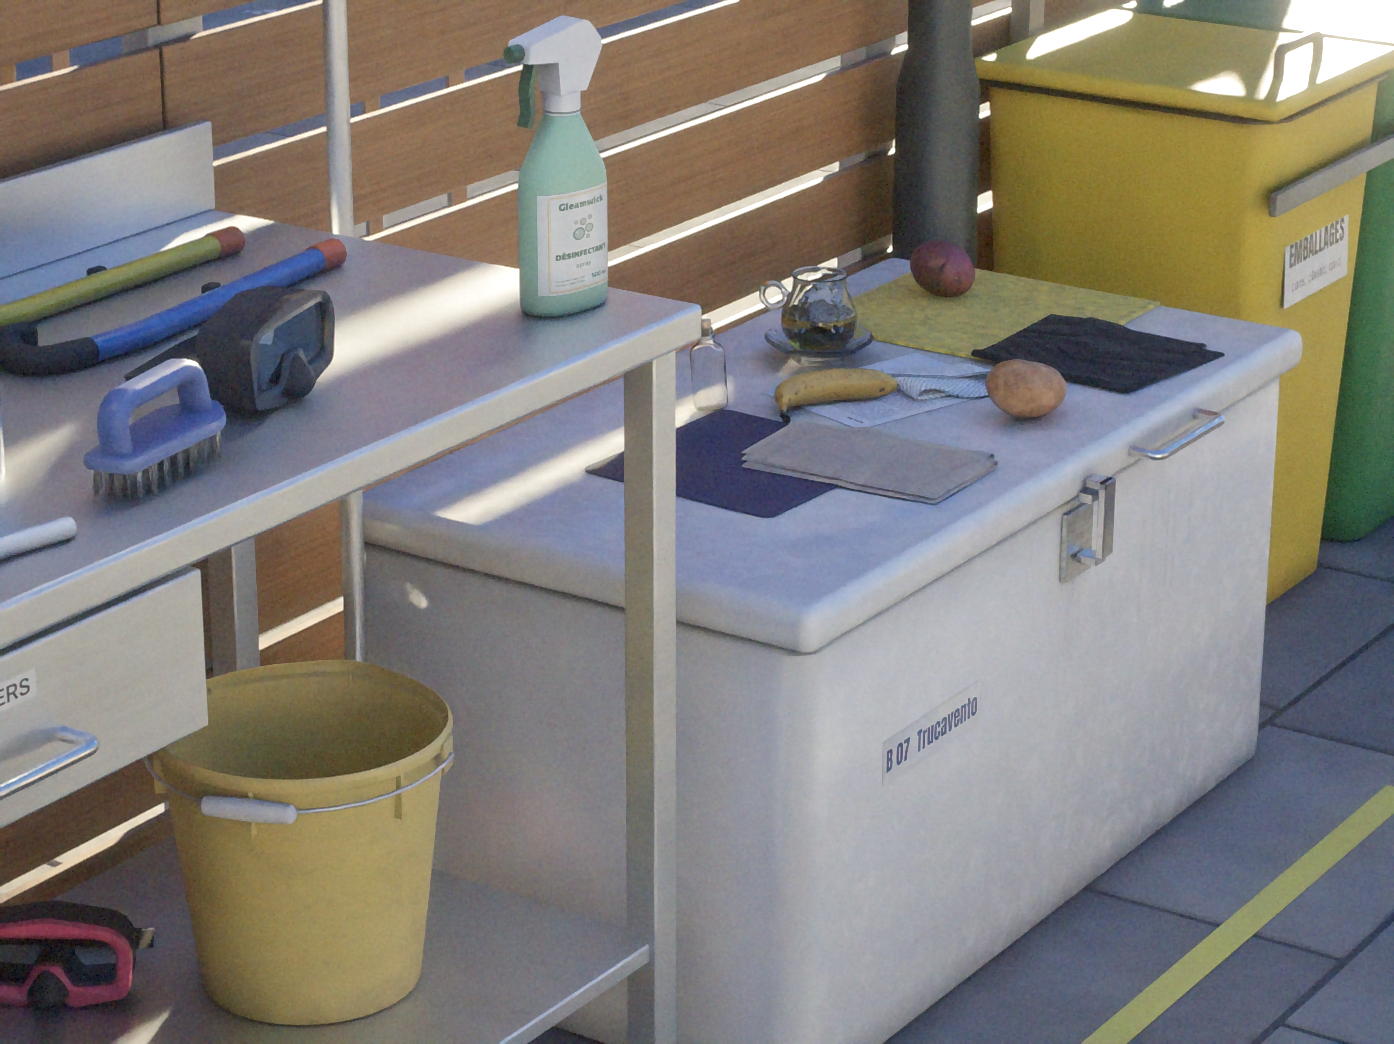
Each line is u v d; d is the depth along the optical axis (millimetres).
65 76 3404
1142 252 4744
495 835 3772
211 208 3565
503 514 3695
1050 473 3825
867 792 3631
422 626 3744
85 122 3440
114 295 3288
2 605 2566
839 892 3623
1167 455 3945
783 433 3905
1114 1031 3803
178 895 3566
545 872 3747
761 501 3725
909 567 3586
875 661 3591
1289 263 4728
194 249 3362
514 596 3660
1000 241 4866
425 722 3390
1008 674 3847
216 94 3591
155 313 3235
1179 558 4162
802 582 3514
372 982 3314
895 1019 3784
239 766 3437
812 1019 3635
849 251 4704
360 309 3247
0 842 3541
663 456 3301
